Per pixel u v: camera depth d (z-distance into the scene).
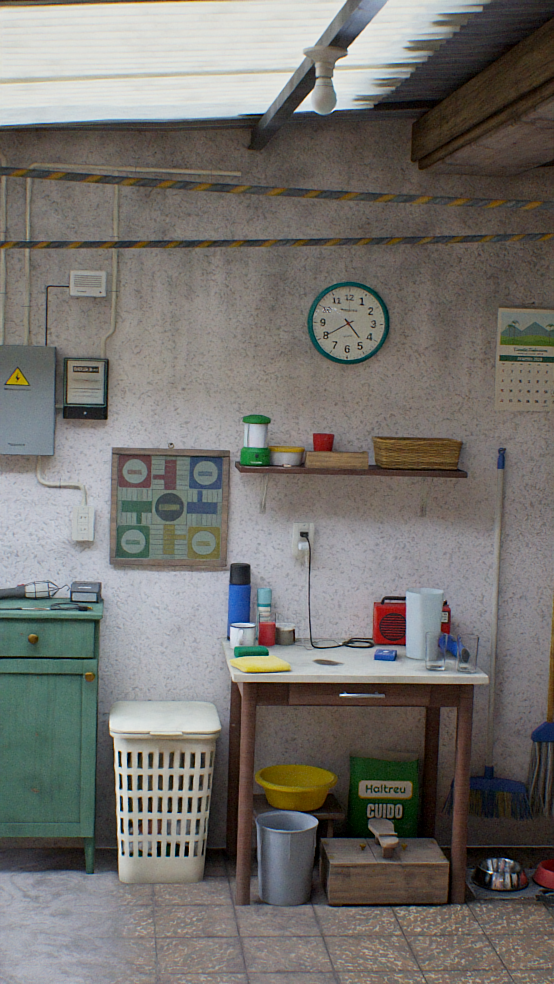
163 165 4.869
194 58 3.627
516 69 3.616
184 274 4.914
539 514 5.125
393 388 5.026
